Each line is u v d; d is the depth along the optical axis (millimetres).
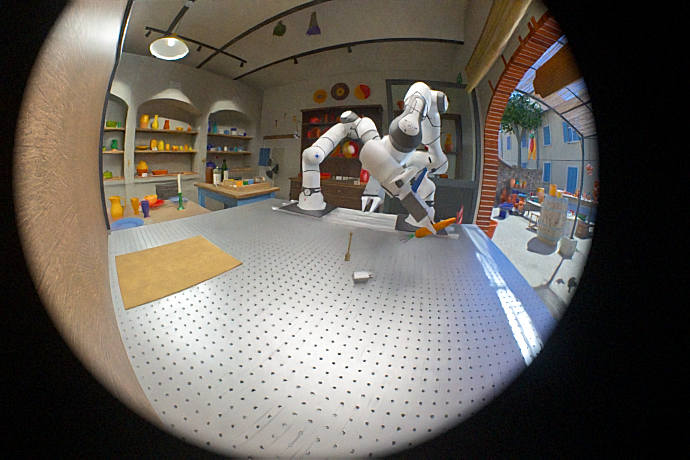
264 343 224
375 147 507
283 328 272
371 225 870
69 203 91
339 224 948
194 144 2764
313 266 539
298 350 214
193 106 2464
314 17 1149
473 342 113
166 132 2281
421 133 416
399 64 2237
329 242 726
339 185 2560
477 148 1403
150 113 2031
